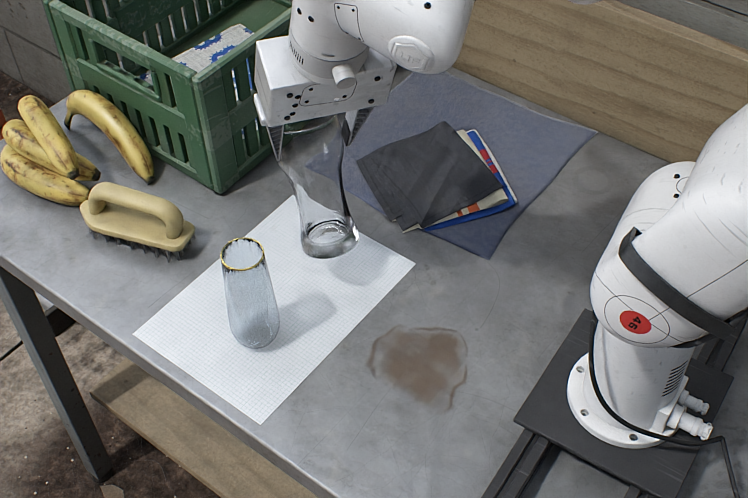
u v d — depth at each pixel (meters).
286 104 0.892
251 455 1.678
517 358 1.102
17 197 1.300
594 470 1.003
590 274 1.185
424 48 0.745
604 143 1.349
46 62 2.575
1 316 2.184
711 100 1.213
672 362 0.889
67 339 2.135
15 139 1.283
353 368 1.097
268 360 1.107
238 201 1.286
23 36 2.566
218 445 1.693
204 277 1.195
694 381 1.027
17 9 2.490
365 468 1.010
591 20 1.255
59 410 1.709
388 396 1.070
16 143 1.281
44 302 2.139
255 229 1.249
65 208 1.284
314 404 1.065
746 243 0.645
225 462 1.670
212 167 1.252
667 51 1.210
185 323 1.146
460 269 1.196
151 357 1.114
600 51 1.277
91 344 2.124
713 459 1.009
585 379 0.996
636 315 0.742
